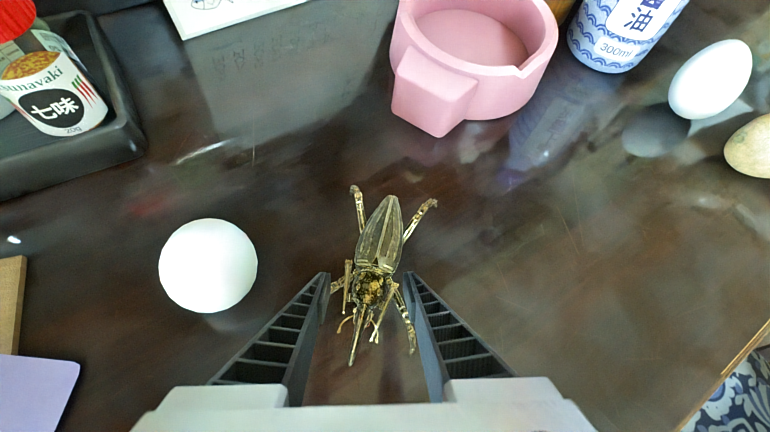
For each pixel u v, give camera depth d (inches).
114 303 7.82
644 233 9.92
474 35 12.04
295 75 10.98
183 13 10.71
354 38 11.89
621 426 7.83
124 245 8.35
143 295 7.94
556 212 9.91
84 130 8.81
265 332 4.63
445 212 9.56
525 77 10.02
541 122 11.20
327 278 6.64
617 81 12.32
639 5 10.38
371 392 7.61
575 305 8.86
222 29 11.46
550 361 8.25
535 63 9.89
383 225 6.98
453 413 2.64
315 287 6.14
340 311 8.23
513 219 9.68
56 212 8.51
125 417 6.99
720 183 10.92
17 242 8.14
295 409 2.65
